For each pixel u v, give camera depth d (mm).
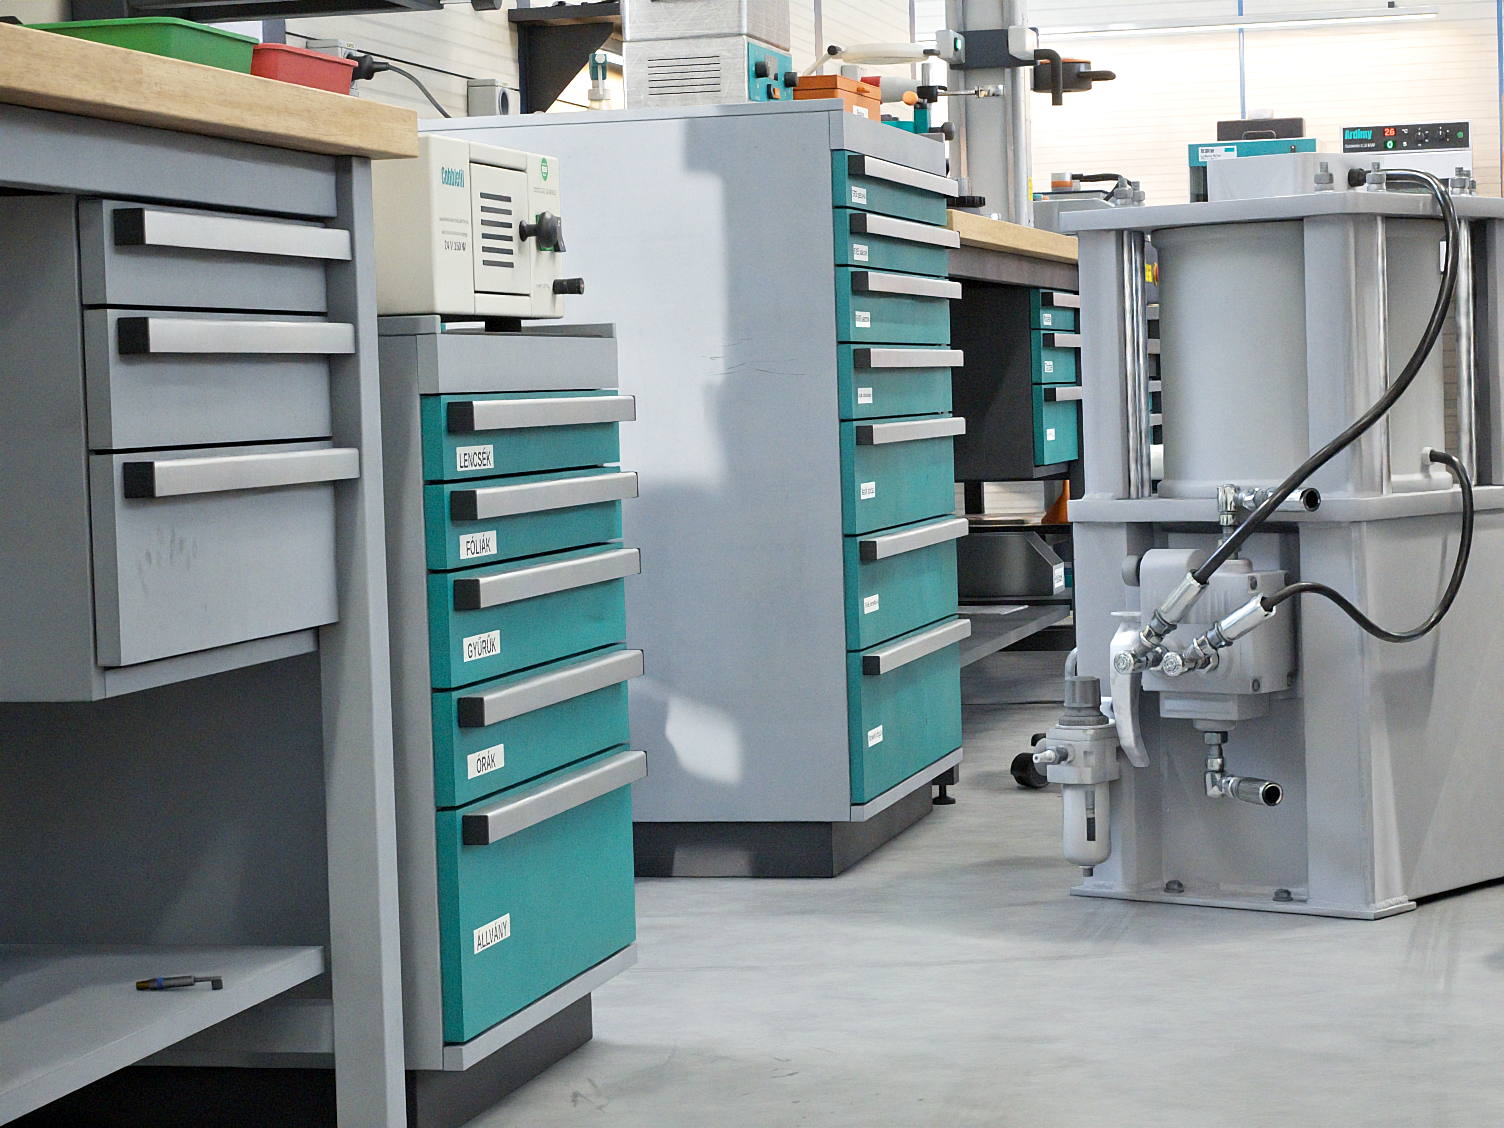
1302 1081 3179
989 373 6426
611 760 3379
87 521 2422
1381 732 4112
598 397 3327
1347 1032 3407
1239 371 4222
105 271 2411
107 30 2463
